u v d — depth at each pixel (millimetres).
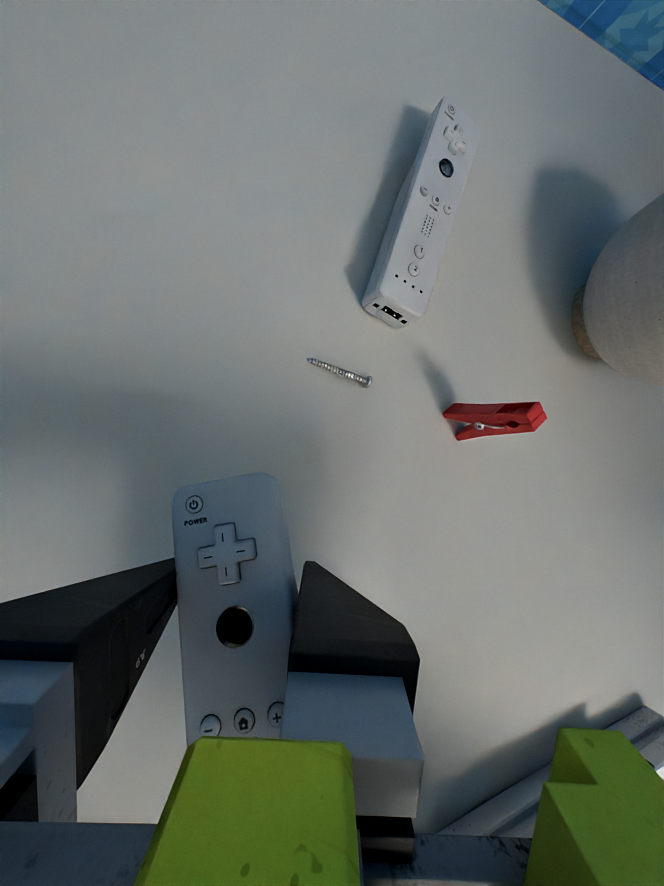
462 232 250
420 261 200
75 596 77
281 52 195
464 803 248
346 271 212
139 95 167
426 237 202
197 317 177
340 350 210
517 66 273
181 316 174
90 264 158
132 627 78
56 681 56
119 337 163
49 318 152
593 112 312
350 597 88
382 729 52
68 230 155
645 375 252
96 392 159
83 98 158
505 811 248
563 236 296
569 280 299
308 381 201
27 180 150
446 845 53
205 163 179
